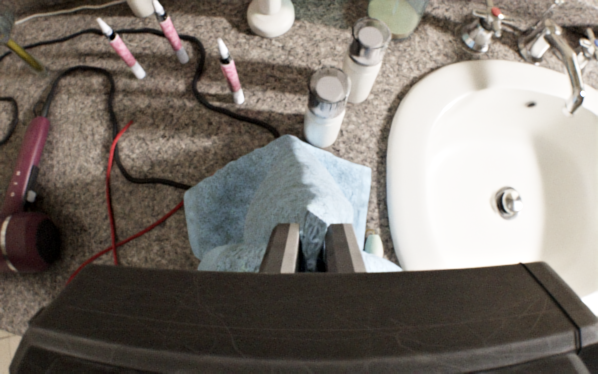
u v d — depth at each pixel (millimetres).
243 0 482
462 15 485
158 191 432
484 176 575
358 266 90
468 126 562
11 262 346
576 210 555
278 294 57
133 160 439
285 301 55
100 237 421
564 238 551
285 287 59
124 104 452
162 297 56
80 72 462
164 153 441
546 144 572
